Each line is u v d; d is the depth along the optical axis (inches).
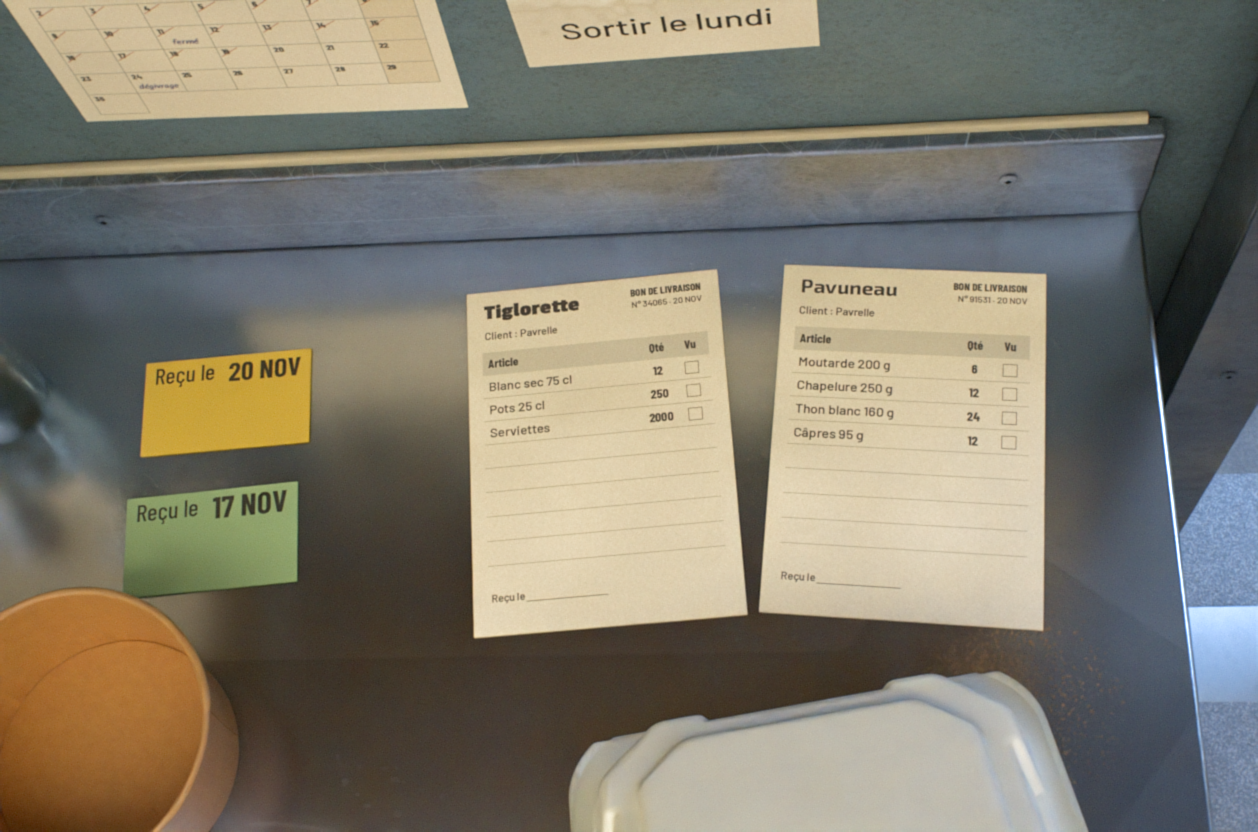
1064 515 35.10
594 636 35.23
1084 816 32.72
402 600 36.01
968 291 37.25
